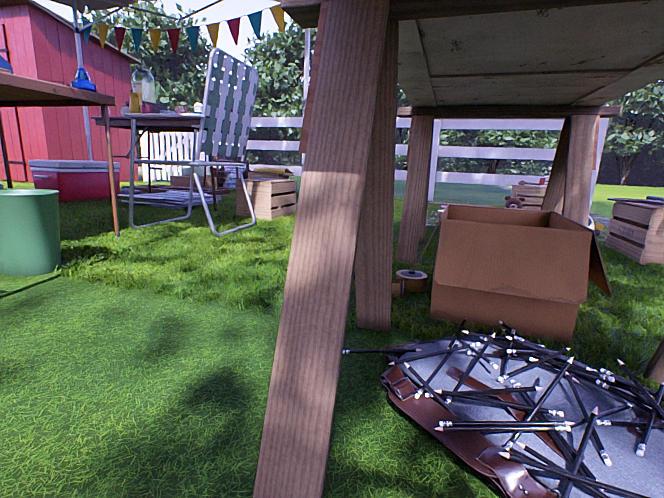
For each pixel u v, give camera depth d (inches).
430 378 25.56
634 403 22.73
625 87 44.73
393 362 28.48
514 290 34.67
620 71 38.25
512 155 169.07
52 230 49.88
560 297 33.36
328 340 17.95
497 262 35.57
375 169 28.23
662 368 29.08
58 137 184.10
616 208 82.34
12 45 173.14
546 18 26.52
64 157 188.01
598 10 24.88
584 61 36.18
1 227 46.62
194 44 120.33
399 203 162.27
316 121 19.72
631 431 20.58
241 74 79.63
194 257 59.42
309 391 17.90
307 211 19.18
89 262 56.04
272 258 61.01
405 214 63.91
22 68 174.04
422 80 45.56
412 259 62.58
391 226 30.36
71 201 122.30
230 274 51.79
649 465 18.43
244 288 46.81
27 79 53.74
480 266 36.00
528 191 146.81
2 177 193.17
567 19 26.54
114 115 212.69
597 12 25.19
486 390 22.91
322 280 18.45
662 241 68.32
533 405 21.63
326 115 19.58
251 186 102.33
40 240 48.64
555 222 46.92
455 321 39.59
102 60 202.17
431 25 28.72
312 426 17.64
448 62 38.48
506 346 30.33
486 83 45.71
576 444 19.55
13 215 46.34
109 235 74.02
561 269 33.72
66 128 187.38
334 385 17.60
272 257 62.59
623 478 17.51
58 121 183.25
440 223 38.11
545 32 29.16
